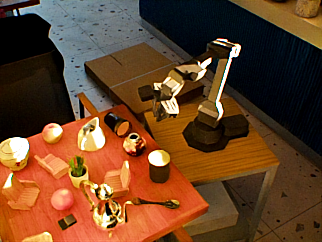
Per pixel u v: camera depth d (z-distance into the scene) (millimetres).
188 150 1565
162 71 3098
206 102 1527
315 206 2149
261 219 2087
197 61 1228
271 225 2056
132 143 1415
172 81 1206
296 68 2252
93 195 1322
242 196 2213
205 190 1943
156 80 2997
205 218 1810
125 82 2983
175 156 1539
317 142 2304
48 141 1500
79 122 1634
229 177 1486
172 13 3332
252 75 2636
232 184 2285
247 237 1873
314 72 2142
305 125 2359
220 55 1324
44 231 1212
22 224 1234
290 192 2230
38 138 1559
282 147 2526
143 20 3936
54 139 1495
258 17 2395
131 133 1573
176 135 1638
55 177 1368
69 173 1319
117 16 4179
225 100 1828
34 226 1228
